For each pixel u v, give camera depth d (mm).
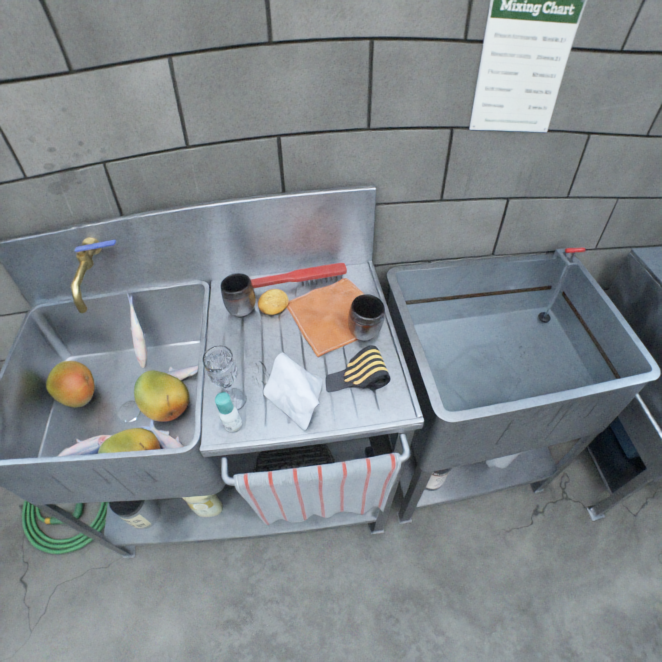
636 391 953
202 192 919
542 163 983
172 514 1293
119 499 898
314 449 1443
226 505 1323
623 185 1062
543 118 882
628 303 1178
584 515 1424
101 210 896
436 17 699
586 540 1358
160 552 1361
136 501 1171
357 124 857
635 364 981
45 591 1235
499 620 1199
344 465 774
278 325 981
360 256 1112
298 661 1134
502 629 1179
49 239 898
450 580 1302
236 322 989
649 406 1120
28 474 757
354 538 1417
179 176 877
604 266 1313
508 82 810
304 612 1241
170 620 1203
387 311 998
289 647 1163
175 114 772
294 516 915
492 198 1064
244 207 946
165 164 849
